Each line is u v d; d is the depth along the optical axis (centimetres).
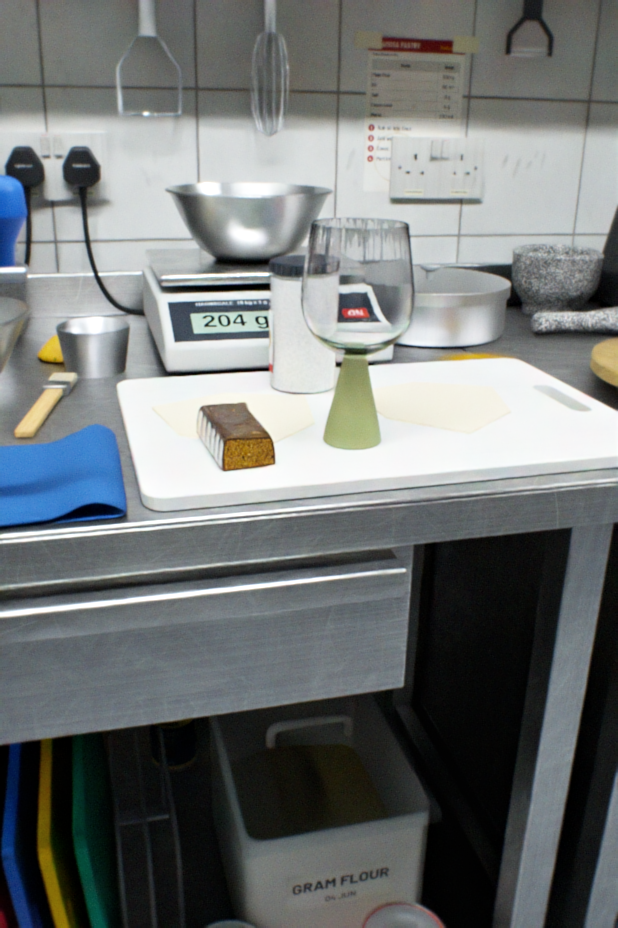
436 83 123.2
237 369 91.6
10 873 81.8
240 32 114.3
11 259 51.4
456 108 125.2
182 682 67.5
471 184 129.2
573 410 80.9
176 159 118.1
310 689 70.9
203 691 68.3
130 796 130.3
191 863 118.6
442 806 134.2
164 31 111.9
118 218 119.0
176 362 89.3
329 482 64.0
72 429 77.0
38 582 59.2
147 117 115.2
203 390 84.5
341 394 69.5
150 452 68.8
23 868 85.3
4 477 65.1
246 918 98.6
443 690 143.1
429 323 105.2
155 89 114.2
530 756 83.0
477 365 95.1
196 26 112.7
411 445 71.3
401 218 129.2
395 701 153.4
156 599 60.4
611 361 89.8
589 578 74.8
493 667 123.6
